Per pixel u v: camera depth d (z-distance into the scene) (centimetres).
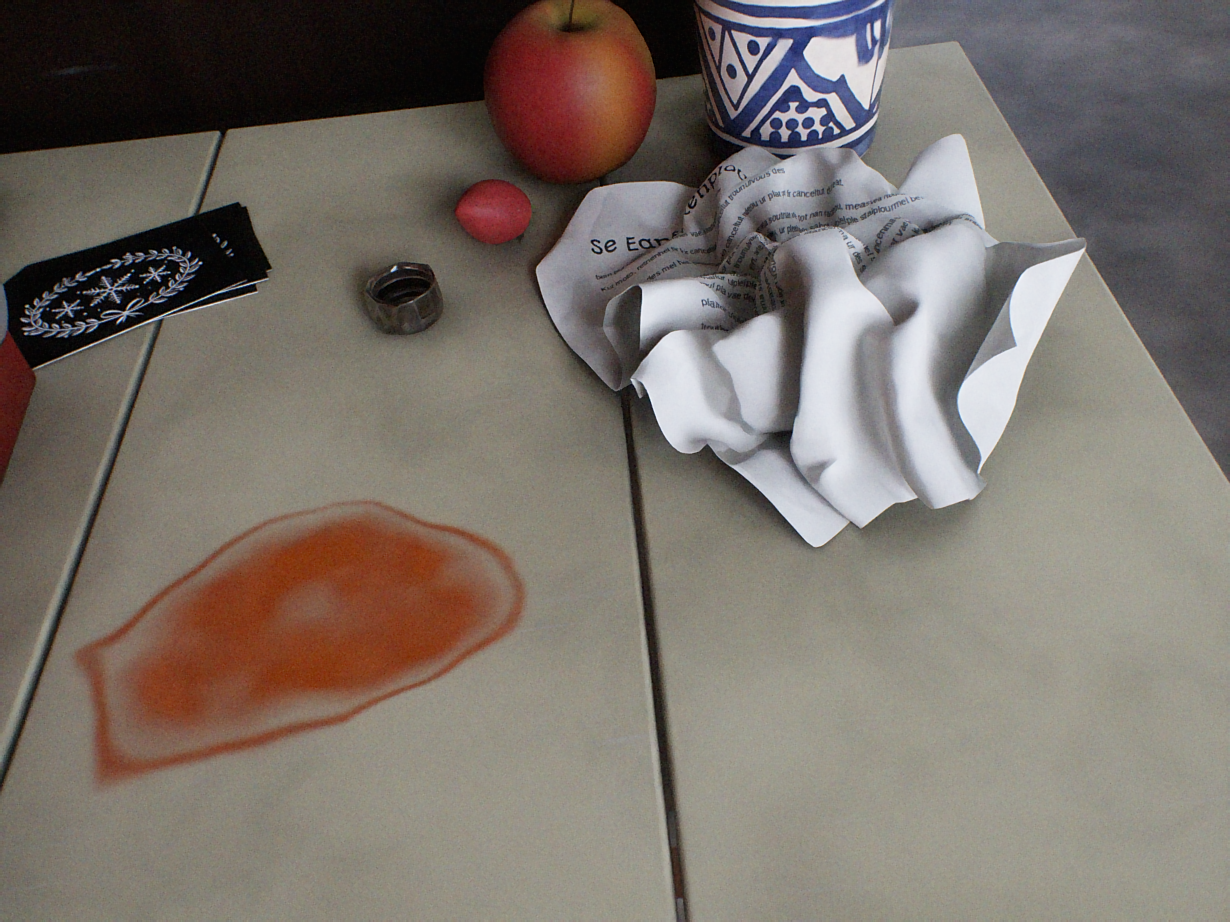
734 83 39.7
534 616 28.9
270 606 29.9
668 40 53.4
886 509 30.4
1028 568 28.6
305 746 26.9
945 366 30.9
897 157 42.3
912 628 27.7
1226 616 27.2
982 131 42.9
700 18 39.5
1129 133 180.8
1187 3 208.3
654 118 45.9
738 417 31.6
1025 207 39.3
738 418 31.7
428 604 29.4
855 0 37.1
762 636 27.9
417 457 33.4
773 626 28.1
